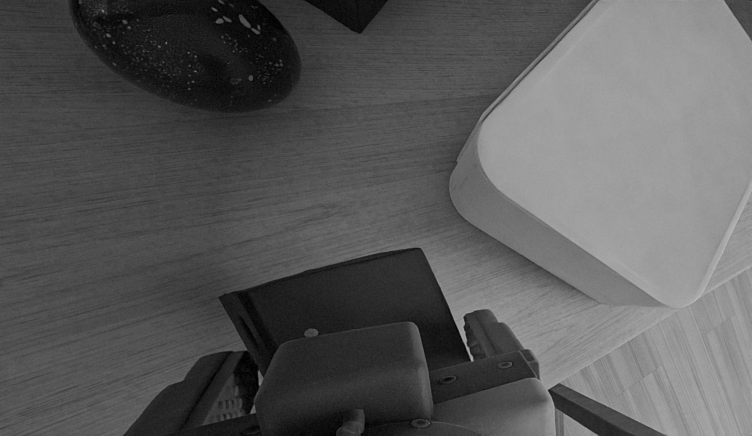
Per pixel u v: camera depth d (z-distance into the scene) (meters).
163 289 0.202
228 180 0.219
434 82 0.287
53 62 0.185
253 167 0.225
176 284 0.205
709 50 0.324
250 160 0.225
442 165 0.287
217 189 0.216
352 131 0.255
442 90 0.290
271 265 0.228
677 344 1.300
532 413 0.101
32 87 0.181
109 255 0.192
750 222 0.512
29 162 0.179
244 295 0.117
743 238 0.501
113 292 0.192
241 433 0.084
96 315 0.189
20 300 0.176
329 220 0.246
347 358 0.084
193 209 0.210
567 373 0.341
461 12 0.301
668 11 0.297
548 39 0.345
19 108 0.179
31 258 0.179
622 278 0.261
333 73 0.250
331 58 0.250
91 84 0.191
